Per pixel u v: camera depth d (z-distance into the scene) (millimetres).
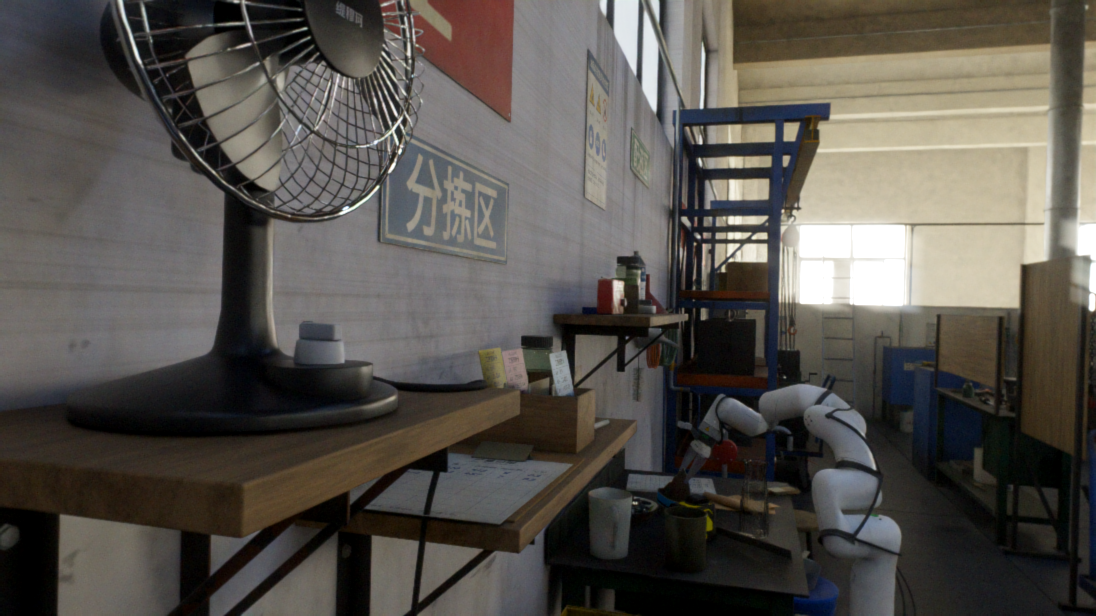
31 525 492
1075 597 3547
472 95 1243
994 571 4079
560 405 1095
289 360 491
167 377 453
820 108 3809
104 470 328
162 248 604
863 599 1646
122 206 565
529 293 1587
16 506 342
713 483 2574
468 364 1259
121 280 566
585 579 1754
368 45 491
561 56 1787
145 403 414
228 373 458
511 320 1475
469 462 995
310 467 355
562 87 1804
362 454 402
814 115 3761
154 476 321
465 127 1217
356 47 480
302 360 466
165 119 399
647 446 3460
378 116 513
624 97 2626
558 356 1159
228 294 492
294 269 777
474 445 1132
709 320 4243
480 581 1345
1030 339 4237
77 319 530
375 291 944
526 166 1542
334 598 870
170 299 614
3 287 477
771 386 3876
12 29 478
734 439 4437
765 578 1679
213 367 465
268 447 384
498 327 1401
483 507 775
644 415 3335
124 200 566
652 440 3628
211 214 657
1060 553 4327
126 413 406
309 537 817
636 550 1848
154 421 403
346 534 887
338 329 475
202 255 648
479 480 894
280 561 768
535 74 1586
